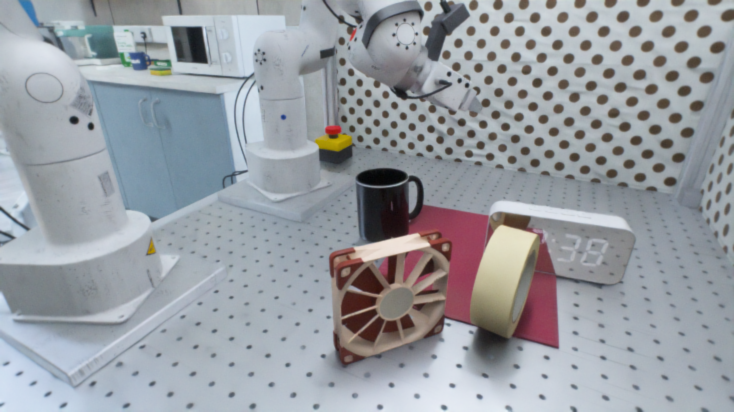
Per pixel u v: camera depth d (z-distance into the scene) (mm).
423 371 380
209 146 1787
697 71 675
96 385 369
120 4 2591
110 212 424
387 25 487
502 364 387
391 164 924
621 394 356
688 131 711
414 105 935
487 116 866
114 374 380
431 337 421
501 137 869
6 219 2470
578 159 813
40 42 361
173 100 1788
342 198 750
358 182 573
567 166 828
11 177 3136
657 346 408
